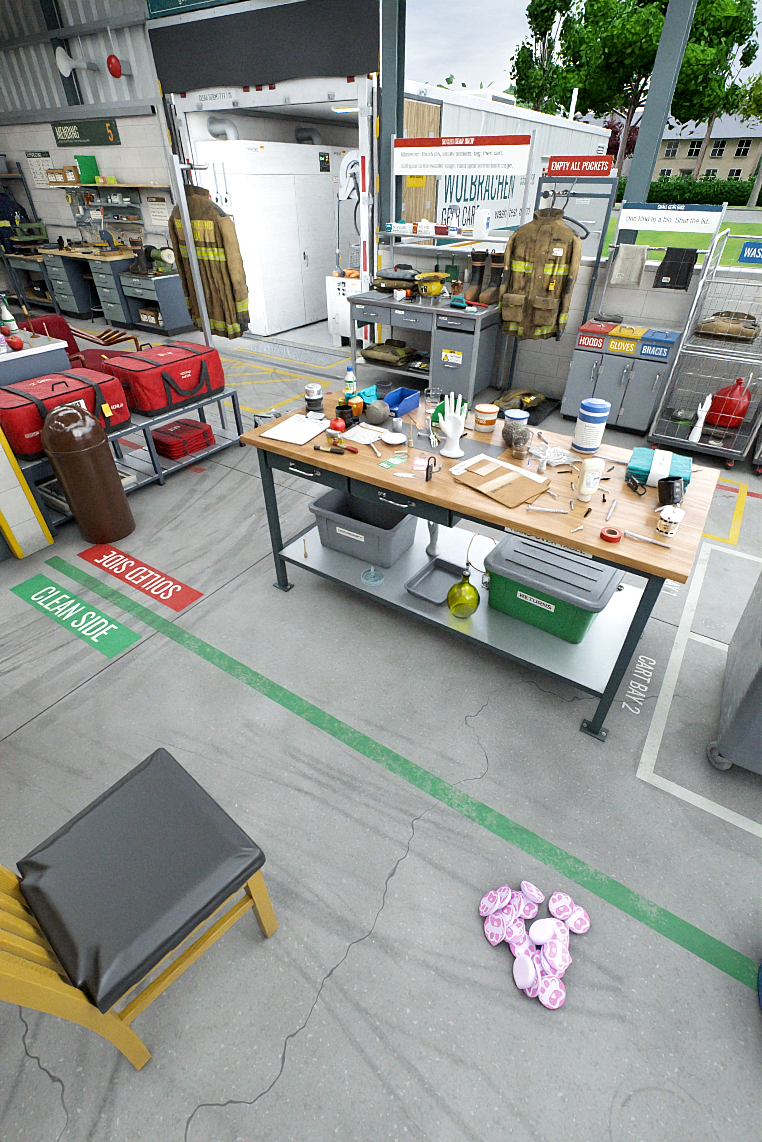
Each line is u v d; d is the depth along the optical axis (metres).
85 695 2.187
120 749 1.982
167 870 1.177
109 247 6.751
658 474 1.847
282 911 1.548
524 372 5.167
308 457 2.074
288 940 1.490
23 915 1.136
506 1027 1.340
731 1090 1.249
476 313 4.350
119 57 6.054
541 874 1.634
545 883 1.613
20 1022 1.343
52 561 2.941
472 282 4.704
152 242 7.044
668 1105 1.228
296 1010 1.365
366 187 5.153
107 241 6.761
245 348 6.546
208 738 2.023
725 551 3.050
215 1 4.990
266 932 1.464
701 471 1.986
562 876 1.629
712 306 4.088
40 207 7.958
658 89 3.657
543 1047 1.309
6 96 7.372
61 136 6.952
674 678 2.275
